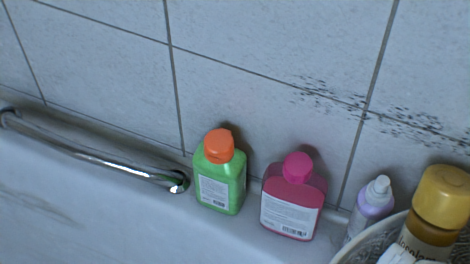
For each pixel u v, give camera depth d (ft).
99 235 3.079
